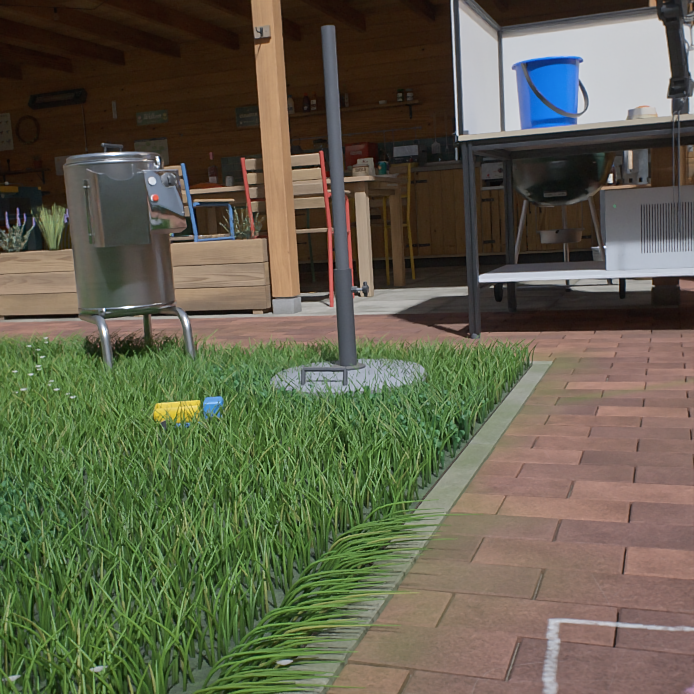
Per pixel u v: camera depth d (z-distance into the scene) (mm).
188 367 2878
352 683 971
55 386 2694
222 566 1293
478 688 944
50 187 10302
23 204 6769
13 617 1104
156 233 2998
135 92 9723
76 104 10007
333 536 1371
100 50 9289
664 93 3974
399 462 1586
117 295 2994
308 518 1376
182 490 1660
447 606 1160
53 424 2166
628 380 2506
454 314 4369
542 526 1409
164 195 2954
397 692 950
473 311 3496
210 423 1936
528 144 3314
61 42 8691
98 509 1517
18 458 1882
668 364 2706
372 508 1430
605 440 1892
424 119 8665
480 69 3797
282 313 4901
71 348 3325
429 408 1949
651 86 3988
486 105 3915
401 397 2148
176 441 1912
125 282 2992
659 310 4027
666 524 1390
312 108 8910
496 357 2528
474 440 1958
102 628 1036
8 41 8888
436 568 1270
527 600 1149
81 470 1627
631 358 2849
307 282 7268
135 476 1722
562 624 1076
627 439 1889
